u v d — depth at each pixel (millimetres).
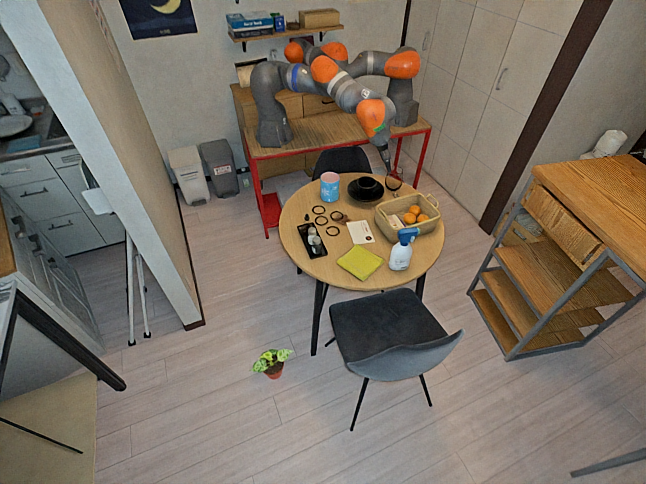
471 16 2181
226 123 2734
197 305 2010
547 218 1453
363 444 1613
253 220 2676
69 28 1087
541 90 1880
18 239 1561
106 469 1541
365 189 1650
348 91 1485
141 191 1415
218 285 2245
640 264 1107
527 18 1859
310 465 1554
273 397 1759
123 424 1669
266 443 1615
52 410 1495
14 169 1833
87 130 1089
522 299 1875
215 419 1686
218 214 2723
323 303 2062
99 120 1096
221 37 2312
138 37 2129
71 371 1827
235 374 1840
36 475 1331
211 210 2756
